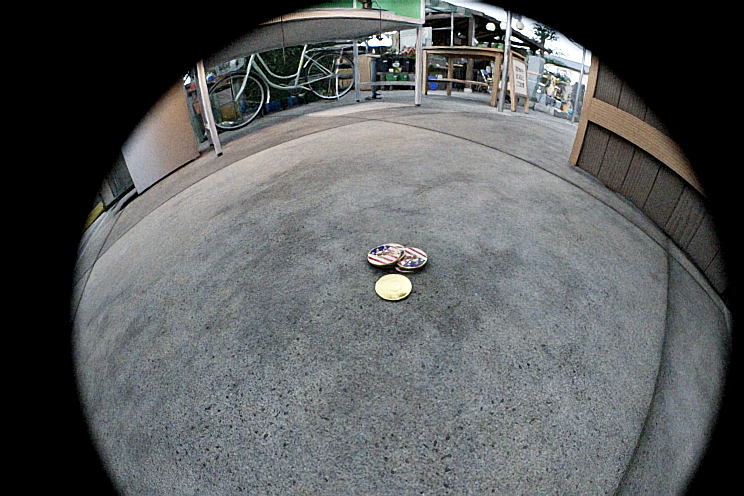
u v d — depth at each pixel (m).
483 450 0.210
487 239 0.390
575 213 0.481
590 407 0.226
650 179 0.464
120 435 0.178
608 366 0.254
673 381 0.229
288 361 0.263
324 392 0.244
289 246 0.382
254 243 0.394
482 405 0.236
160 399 0.222
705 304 0.332
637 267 0.380
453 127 0.949
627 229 0.477
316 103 2.233
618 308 0.310
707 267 0.378
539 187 0.550
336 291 0.322
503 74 1.312
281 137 0.960
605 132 0.518
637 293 0.333
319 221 0.422
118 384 0.222
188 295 0.326
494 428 0.222
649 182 0.474
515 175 0.585
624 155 0.507
